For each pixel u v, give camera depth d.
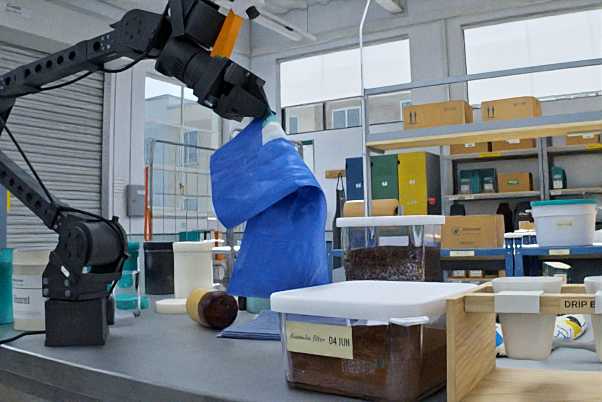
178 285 1.373
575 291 0.544
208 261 1.395
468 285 0.648
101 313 0.816
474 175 5.508
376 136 3.490
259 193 0.711
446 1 6.148
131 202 5.485
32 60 4.585
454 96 6.048
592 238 2.572
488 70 5.954
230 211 0.736
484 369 0.576
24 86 0.911
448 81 3.294
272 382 0.621
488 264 3.129
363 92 3.546
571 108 5.434
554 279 0.544
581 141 5.021
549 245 2.590
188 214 6.252
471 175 5.676
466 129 3.214
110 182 5.360
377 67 6.606
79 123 5.001
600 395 0.482
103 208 5.158
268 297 0.766
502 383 0.551
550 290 0.509
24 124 4.505
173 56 0.772
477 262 3.161
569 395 0.492
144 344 0.829
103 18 4.918
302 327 0.584
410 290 0.643
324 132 6.815
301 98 7.098
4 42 4.345
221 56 0.771
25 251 0.915
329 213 6.715
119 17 5.537
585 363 0.636
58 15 4.455
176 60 0.771
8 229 4.316
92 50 0.848
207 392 0.581
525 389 0.523
